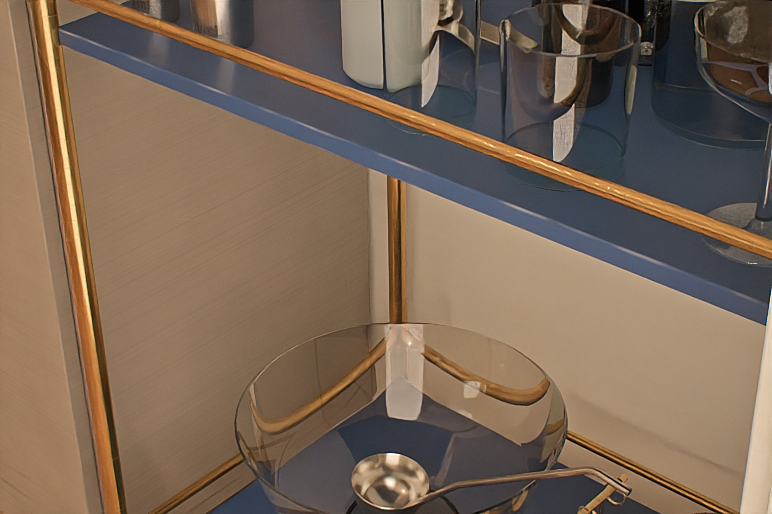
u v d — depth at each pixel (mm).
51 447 1422
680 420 1456
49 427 1407
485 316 1587
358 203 1586
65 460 1413
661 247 808
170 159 1347
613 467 1548
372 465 1403
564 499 1446
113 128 1281
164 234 1374
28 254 1297
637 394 1481
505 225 1511
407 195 1593
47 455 1435
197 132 1362
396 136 931
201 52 1052
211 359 1487
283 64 932
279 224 1497
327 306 1606
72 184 1156
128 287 1361
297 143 1476
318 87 910
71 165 1149
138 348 1399
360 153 922
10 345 1393
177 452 1495
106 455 1295
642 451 1509
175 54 1049
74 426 1373
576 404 1547
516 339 1569
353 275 1623
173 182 1360
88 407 1378
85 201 1285
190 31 981
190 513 1545
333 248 1579
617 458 1439
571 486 1463
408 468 1403
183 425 1488
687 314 1395
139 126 1304
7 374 1422
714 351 1391
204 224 1411
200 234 1412
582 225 830
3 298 1363
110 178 1298
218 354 1492
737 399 1396
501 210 859
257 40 1069
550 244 1479
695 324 1393
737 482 1438
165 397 1453
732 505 1455
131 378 1406
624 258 810
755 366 1365
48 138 1232
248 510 1440
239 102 984
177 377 1456
